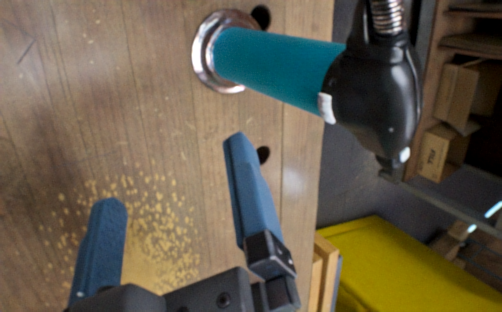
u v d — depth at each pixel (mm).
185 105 239
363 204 2219
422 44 1680
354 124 143
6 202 194
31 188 200
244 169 132
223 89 248
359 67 126
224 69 218
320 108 147
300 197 355
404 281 1670
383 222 2253
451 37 1658
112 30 194
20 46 170
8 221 198
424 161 1981
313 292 452
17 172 192
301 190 352
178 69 226
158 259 277
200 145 259
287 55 166
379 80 122
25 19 167
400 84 120
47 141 196
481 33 1809
